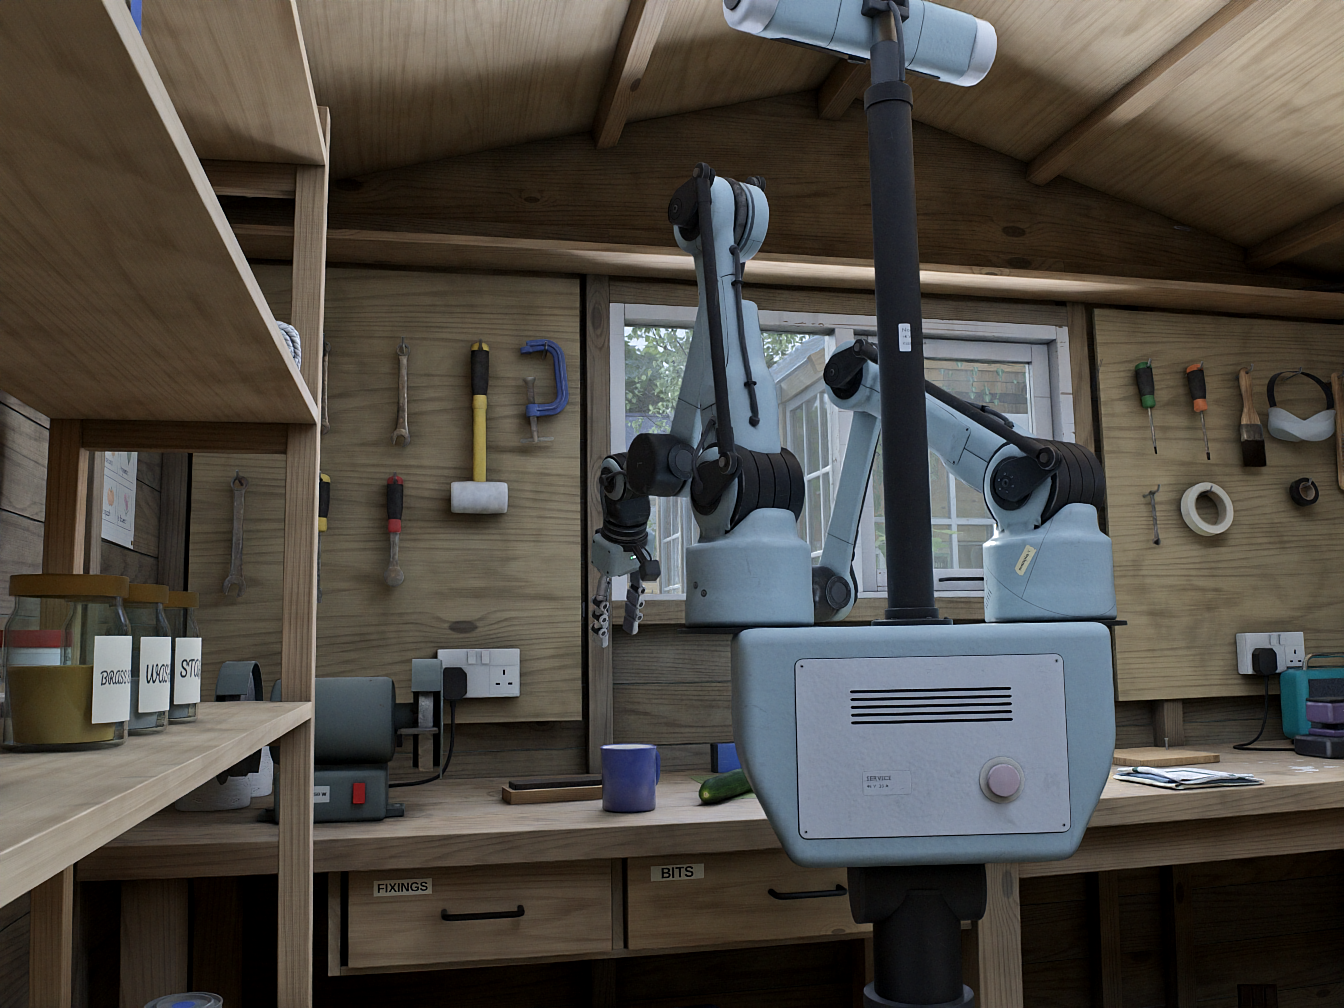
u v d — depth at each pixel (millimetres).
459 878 1474
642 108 2238
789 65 2233
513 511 2084
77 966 1352
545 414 2086
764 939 1550
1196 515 2336
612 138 2230
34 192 622
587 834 1468
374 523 2028
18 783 518
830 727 1159
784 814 1150
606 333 2176
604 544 1589
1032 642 1172
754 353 1338
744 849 1510
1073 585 1246
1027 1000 2238
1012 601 1270
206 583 1954
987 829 1147
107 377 1061
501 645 2049
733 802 1675
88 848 434
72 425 1250
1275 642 2347
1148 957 2306
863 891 1203
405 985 1993
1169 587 2358
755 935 1548
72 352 967
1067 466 1280
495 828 1469
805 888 1571
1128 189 2475
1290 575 2427
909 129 1308
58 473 1241
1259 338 2486
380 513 2032
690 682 2176
